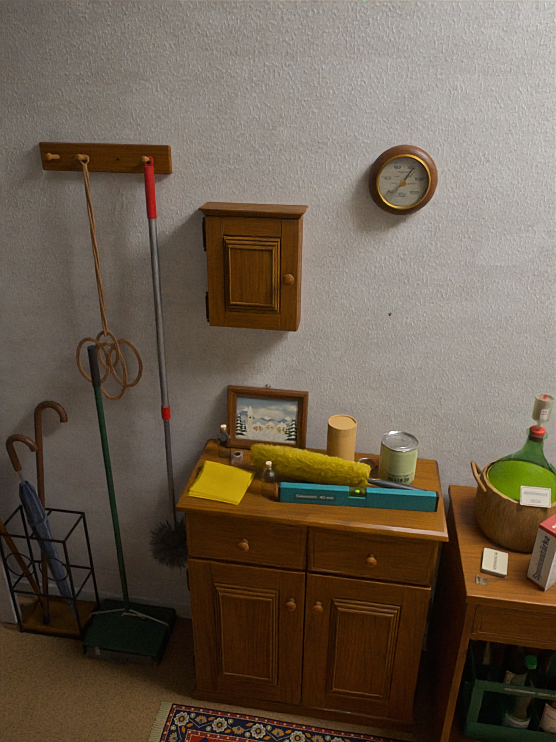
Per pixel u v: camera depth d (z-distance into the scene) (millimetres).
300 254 1548
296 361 1731
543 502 1475
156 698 1956
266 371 1761
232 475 1670
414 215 1505
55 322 1802
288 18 1364
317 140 1466
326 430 1814
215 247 1541
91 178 1596
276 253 1515
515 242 1495
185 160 1536
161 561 2000
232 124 1481
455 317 1601
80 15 1430
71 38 1455
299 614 1703
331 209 1531
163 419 1801
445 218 1497
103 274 1710
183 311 1720
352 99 1415
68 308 1775
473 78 1357
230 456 1788
